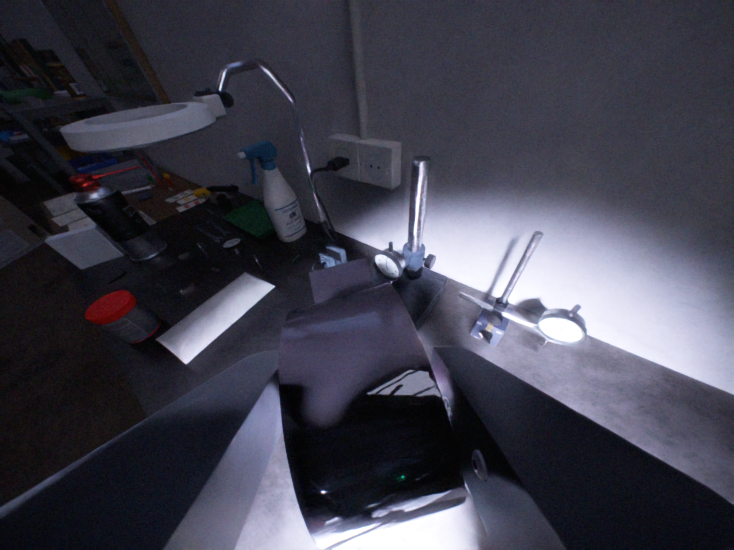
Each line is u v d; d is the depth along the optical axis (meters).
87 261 0.714
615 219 0.334
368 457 0.069
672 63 0.236
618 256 0.358
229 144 0.850
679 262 0.321
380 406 0.072
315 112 0.536
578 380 0.403
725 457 0.322
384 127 0.458
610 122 0.283
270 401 0.075
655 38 0.233
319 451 0.068
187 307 0.581
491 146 0.371
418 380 0.074
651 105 0.258
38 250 2.391
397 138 0.456
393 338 0.082
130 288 0.643
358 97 0.432
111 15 0.740
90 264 0.722
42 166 2.484
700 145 0.255
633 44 0.242
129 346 0.512
